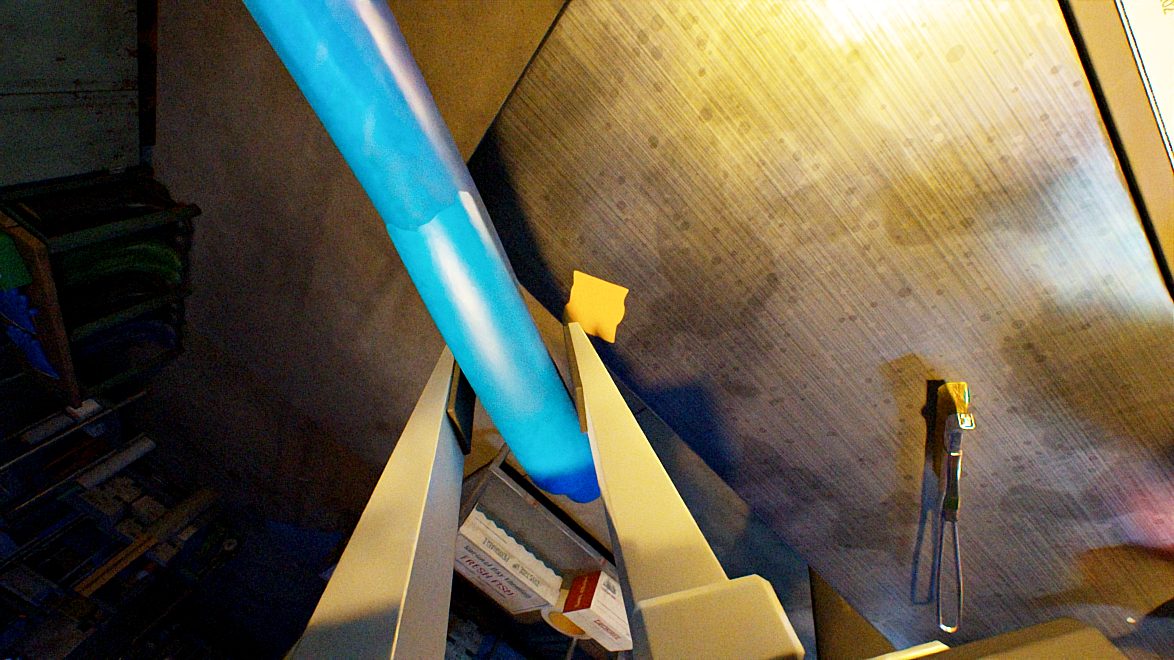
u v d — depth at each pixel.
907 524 0.310
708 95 0.206
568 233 0.271
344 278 1.670
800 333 0.257
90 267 1.755
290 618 5.713
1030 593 0.308
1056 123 0.173
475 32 1.033
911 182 0.199
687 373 0.301
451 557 0.091
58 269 1.629
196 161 1.584
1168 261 0.182
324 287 1.740
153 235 1.769
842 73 0.186
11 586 4.332
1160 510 0.245
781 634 0.055
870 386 0.261
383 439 2.263
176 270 1.898
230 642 9.348
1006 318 0.217
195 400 2.788
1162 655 0.300
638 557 0.068
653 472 0.082
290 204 1.547
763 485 0.336
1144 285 0.192
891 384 0.256
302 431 2.525
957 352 0.234
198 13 1.248
